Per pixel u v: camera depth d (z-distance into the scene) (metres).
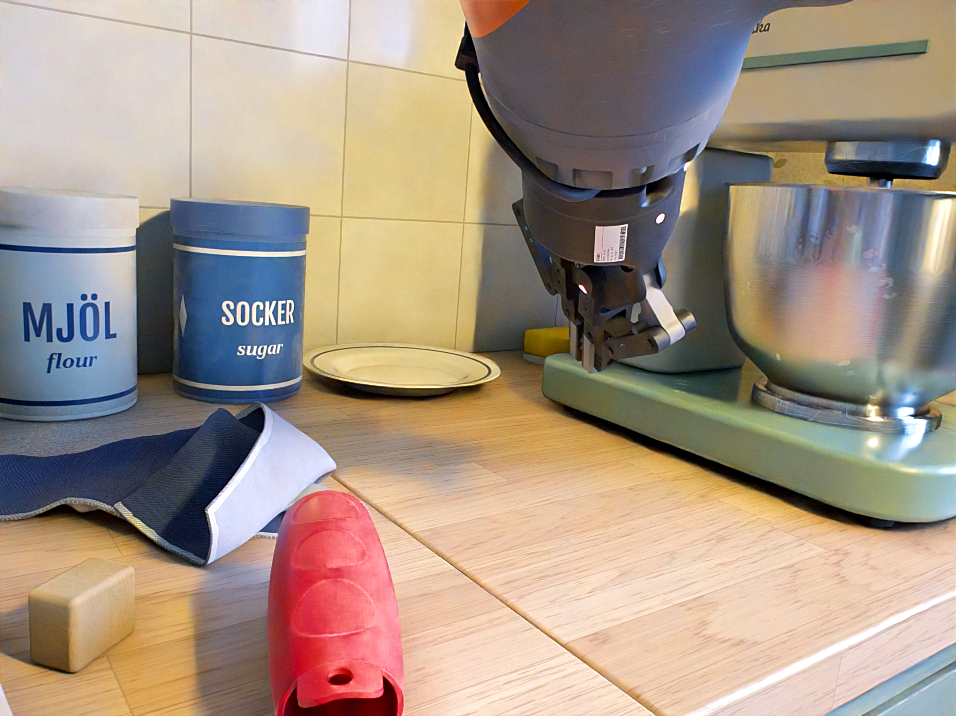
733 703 0.318
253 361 0.660
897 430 0.555
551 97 0.286
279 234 0.649
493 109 0.324
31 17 0.633
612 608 0.379
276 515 0.429
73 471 0.470
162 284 0.732
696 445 0.590
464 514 0.475
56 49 0.647
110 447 0.492
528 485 0.531
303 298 0.698
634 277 0.385
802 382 0.570
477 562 0.415
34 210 0.549
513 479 0.540
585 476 0.557
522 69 0.282
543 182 0.323
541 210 0.365
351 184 0.819
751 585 0.413
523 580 0.399
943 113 0.490
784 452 0.531
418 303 0.894
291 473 0.436
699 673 0.331
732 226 0.586
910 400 0.553
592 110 0.285
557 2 0.246
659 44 0.256
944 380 0.531
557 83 0.279
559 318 1.020
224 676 0.305
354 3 0.781
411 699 0.300
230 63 0.726
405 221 0.863
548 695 0.309
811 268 0.523
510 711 0.297
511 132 0.321
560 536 0.455
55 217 0.554
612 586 0.400
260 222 0.637
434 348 0.865
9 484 0.452
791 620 0.380
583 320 0.472
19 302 0.562
